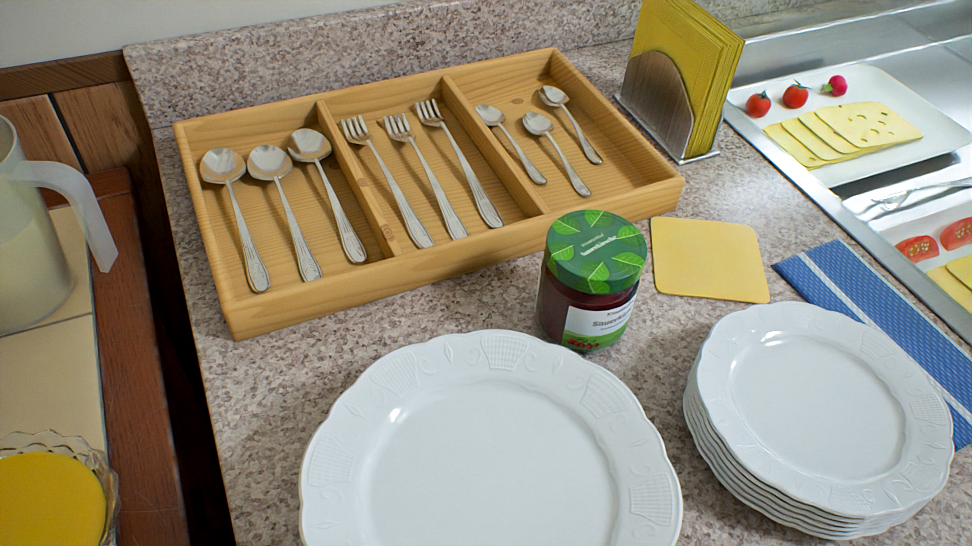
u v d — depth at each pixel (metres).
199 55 0.678
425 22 0.752
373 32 0.735
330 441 0.410
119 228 0.673
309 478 0.392
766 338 0.517
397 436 0.428
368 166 0.682
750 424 0.471
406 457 0.419
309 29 0.705
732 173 0.714
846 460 0.457
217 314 0.558
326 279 0.538
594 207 0.614
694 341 0.565
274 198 0.644
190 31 0.681
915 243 0.723
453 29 0.772
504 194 0.664
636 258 0.500
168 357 0.855
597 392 0.444
